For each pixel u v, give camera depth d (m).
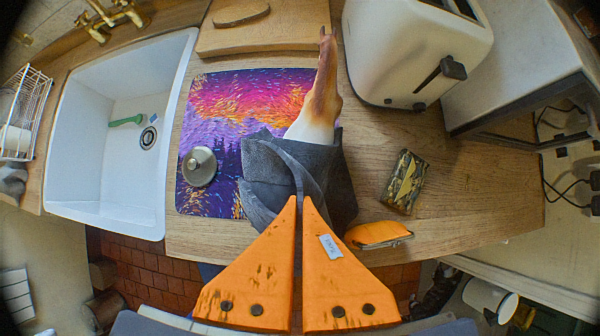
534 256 0.321
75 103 0.353
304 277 0.066
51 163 0.287
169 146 0.290
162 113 0.540
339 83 0.313
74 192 0.376
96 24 0.247
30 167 0.260
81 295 0.742
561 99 0.094
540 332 0.734
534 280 0.292
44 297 0.440
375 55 0.203
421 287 1.148
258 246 0.079
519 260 0.375
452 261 0.717
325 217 0.165
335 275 0.066
